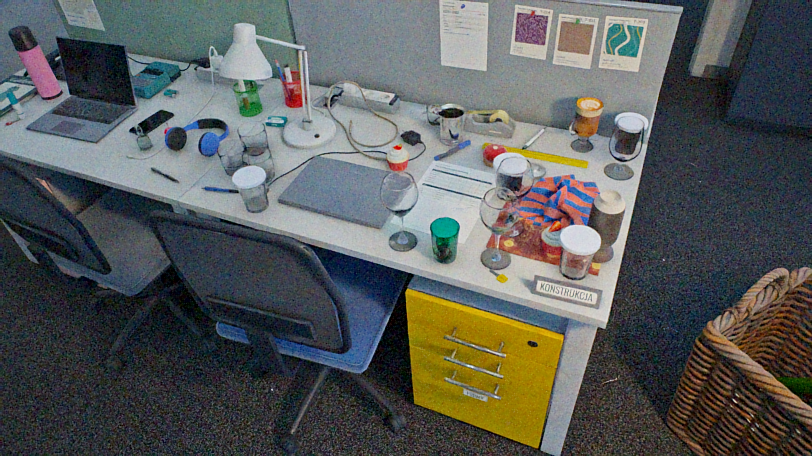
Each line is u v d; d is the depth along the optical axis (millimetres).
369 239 1489
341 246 1477
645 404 1896
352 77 2002
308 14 1906
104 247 1961
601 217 1281
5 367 2180
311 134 1824
